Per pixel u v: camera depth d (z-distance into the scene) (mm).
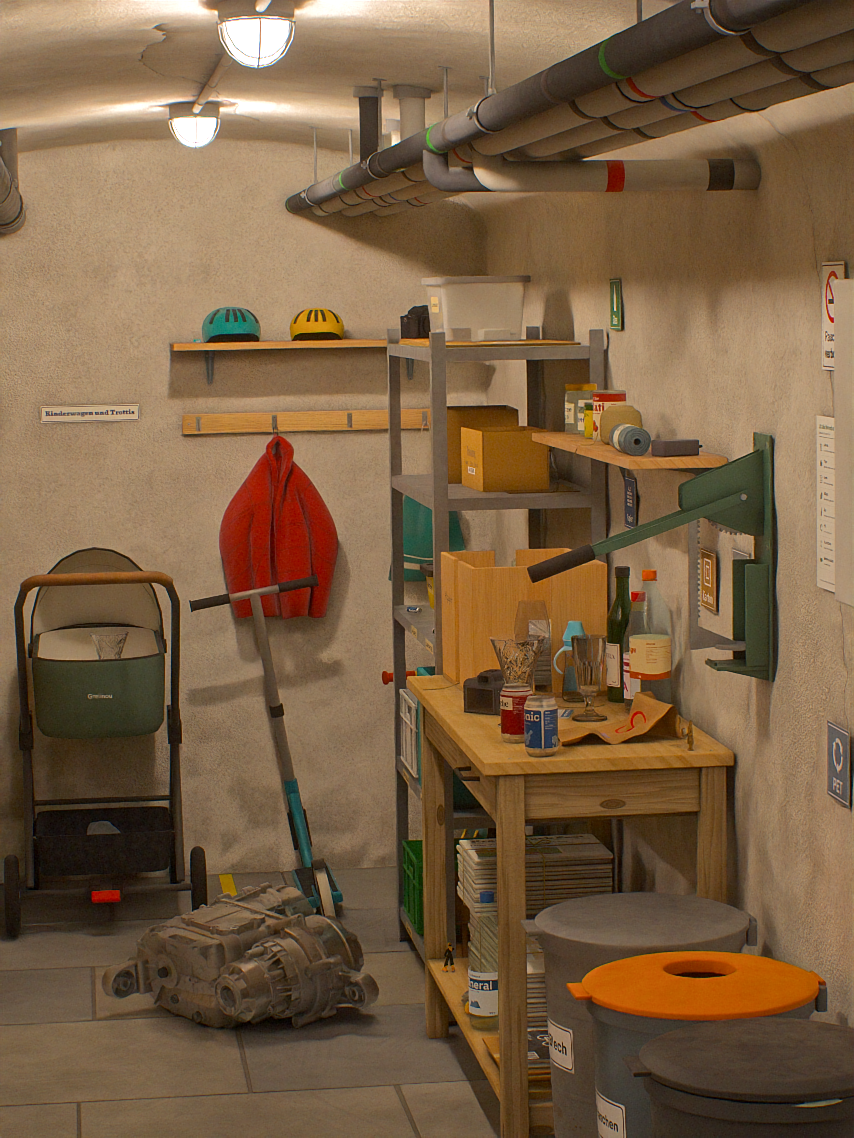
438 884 6275
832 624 4479
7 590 8017
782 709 4830
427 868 6268
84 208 7930
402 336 7974
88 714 7260
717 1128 3855
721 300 5188
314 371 8077
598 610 5888
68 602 7962
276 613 7990
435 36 4798
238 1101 5842
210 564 8094
